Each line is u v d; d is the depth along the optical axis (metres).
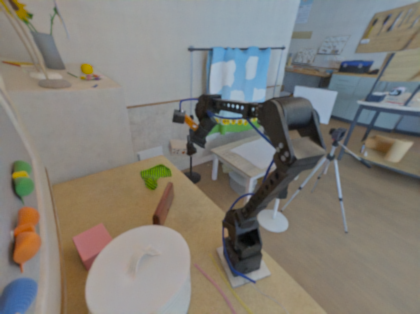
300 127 0.442
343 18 4.463
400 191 2.486
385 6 4.091
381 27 4.114
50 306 0.464
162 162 1.293
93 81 1.188
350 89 4.132
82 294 0.663
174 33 1.924
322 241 1.816
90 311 0.494
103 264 0.574
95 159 1.183
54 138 1.036
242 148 2.362
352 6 4.357
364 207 2.212
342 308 1.434
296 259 1.658
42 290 0.325
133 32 1.736
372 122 3.125
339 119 4.439
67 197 1.003
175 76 2.088
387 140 3.032
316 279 1.546
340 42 4.495
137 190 1.059
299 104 0.422
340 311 1.419
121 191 1.049
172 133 2.328
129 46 1.756
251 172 1.963
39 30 1.466
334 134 1.700
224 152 2.273
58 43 1.522
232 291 0.668
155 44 1.866
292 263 1.628
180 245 0.627
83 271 0.715
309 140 0.427
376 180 2.636
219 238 0.833
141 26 1.752
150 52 1.867
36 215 0.282
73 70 1.409
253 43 2.500
